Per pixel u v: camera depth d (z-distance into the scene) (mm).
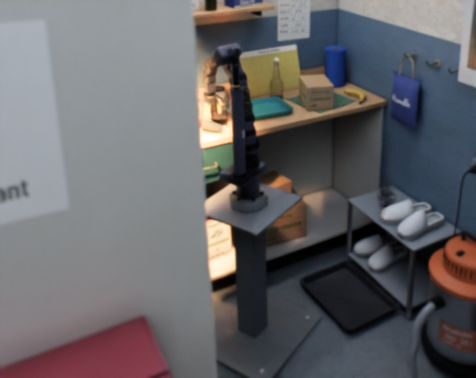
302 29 3191
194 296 517
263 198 2328
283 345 2505
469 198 2603
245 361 2420
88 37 401
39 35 384
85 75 408
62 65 398
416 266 2947
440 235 2644
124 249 466
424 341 2435
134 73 426
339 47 3209
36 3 378
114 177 443
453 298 2215
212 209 2332
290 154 3397
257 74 3076
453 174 2668
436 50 2624
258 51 3079
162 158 459
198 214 493
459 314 2223
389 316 2696
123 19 410
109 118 427
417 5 2683
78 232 441
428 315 2229
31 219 419
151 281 489
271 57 3117
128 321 486
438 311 2300
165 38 431
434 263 2349
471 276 2200
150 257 481
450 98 2598
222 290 2876
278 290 2874
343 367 2406
